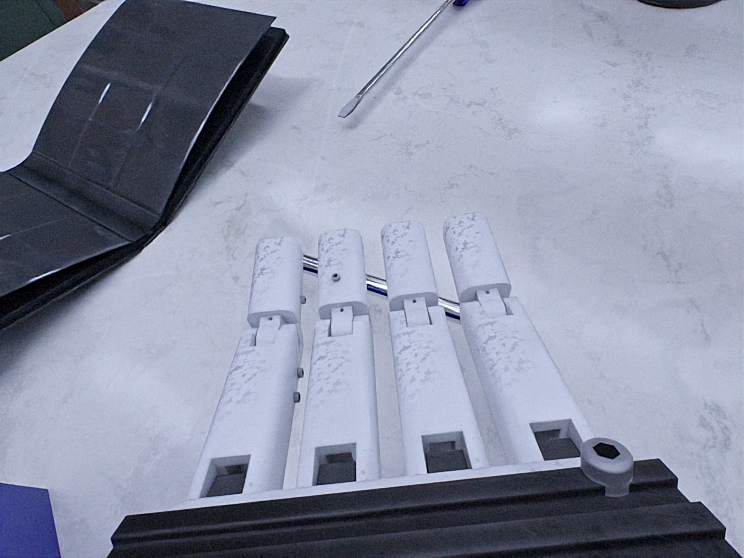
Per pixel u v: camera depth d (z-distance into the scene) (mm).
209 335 228
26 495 179
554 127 285
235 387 91
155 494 185
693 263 214
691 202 235
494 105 306
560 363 194
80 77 335
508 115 298
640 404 180
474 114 304
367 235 253
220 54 293
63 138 326
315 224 264
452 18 386
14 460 202
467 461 74
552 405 77
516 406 78
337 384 88
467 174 271
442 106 314
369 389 87
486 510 50
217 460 77
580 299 211
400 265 115
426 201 262
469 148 284
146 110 299
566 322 205
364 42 382
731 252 214
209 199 290
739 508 155
